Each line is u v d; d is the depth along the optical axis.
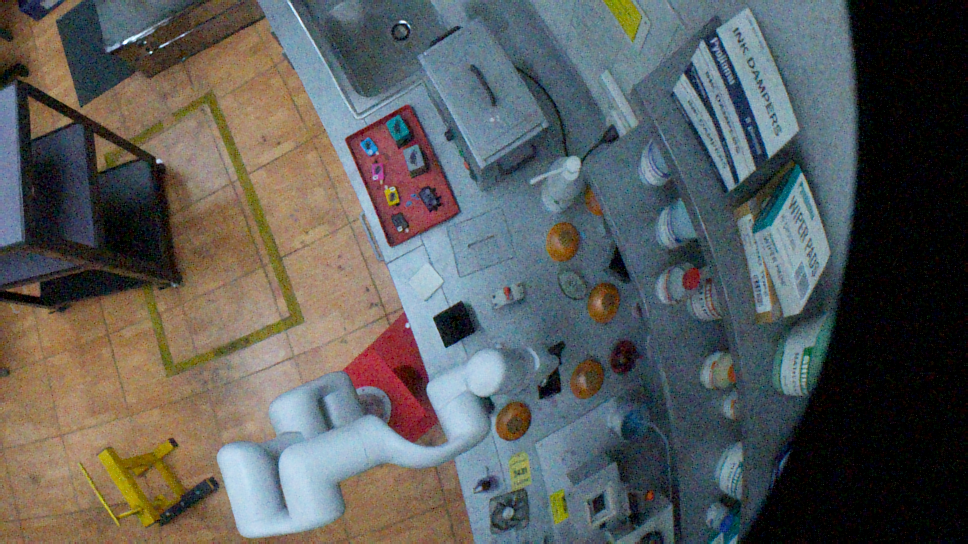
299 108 2.431
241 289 2.339
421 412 1.086
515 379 0.640
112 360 2.595
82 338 2.734
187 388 2.329
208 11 2.583
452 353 1.072
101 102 3.132
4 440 2.800
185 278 2.515
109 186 2.685
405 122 1.314
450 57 1.078
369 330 1.952
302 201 2.297
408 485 1.627
